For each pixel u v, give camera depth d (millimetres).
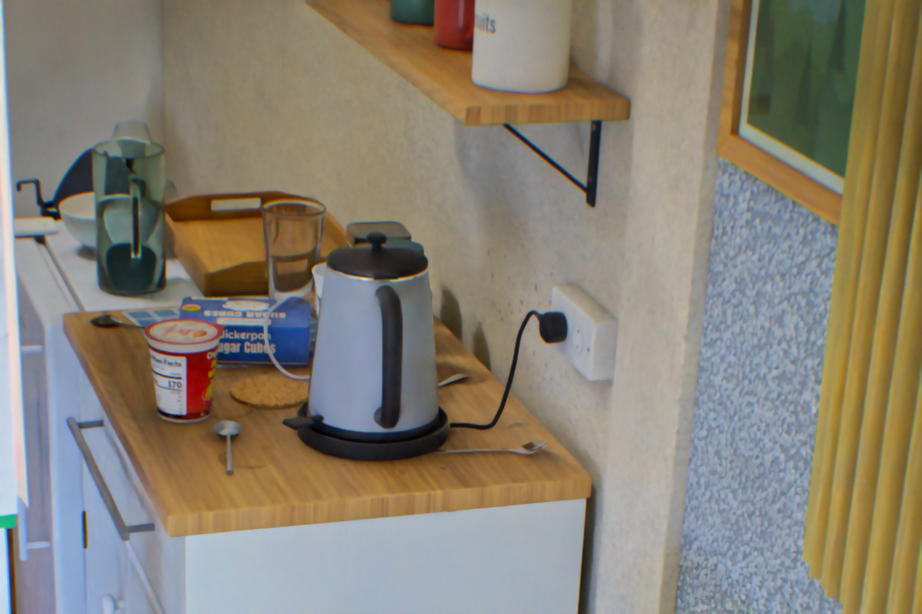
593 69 2472
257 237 3376
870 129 1783
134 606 2792
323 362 2555
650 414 2364
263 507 2431
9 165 2107
